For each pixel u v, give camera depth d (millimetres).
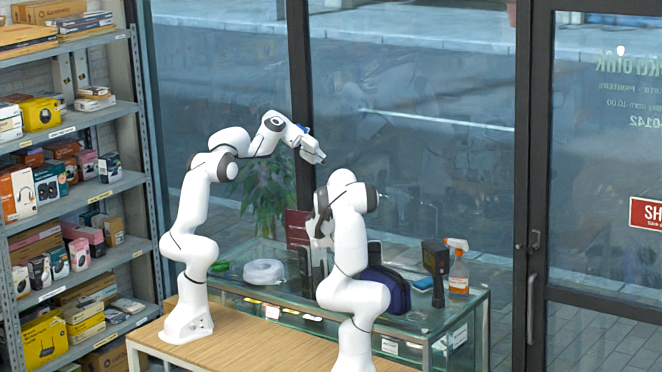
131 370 4097
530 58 3837
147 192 5036
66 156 4939
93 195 4763
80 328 4886
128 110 4857
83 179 4980
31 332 4624
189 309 4005
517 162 3979
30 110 4470
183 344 3963
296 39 4576
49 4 4676
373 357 3802
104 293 5254
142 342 4000
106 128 5357
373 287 3464
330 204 3428
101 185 4899
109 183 4913
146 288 5614
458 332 3981
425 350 3781
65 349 4812
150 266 5575
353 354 3526
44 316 4729
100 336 4961
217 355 3867
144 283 5612
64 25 4558
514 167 4119
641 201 3738
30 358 4640
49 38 4442
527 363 4225
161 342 3987
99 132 5321
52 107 4562
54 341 4747
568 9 3702
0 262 4372
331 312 3999
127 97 5280
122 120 5350
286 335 4000
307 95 4637
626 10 3580
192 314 4002
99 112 4797
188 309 4005
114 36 4718
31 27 4488
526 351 4218
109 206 5454
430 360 3800
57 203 4676
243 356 3851
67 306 4943
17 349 4515
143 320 5147
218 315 4194
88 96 4838
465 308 3981
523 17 3797
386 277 3939
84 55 4991
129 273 5649
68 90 4942
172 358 3910
